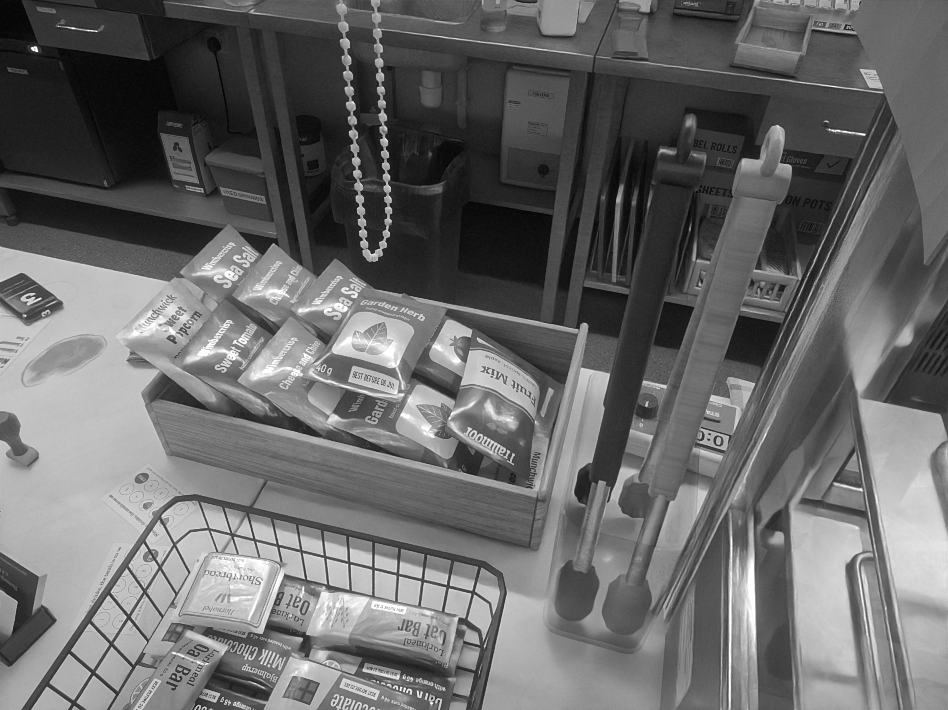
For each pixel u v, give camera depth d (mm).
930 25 175
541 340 776
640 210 2139
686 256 2143
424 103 2173
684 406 441
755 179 354
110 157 2402
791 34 1718
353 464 638
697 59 1605
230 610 543
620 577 553
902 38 193
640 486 653
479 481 607
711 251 2053
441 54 1825
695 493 705
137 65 2437
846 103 1526
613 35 1673
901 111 182
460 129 2662
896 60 194
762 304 1984
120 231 2613
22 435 736
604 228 1954
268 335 698
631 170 2147
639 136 2490
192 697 501
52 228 2615
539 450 708
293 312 727
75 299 904
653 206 376
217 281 727
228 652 542
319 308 722
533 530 630
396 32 1694
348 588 619
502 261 2539
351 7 1882
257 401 657
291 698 504
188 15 1814
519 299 2377
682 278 2088
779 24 1740
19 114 2316
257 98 1957
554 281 2098
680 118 2408
